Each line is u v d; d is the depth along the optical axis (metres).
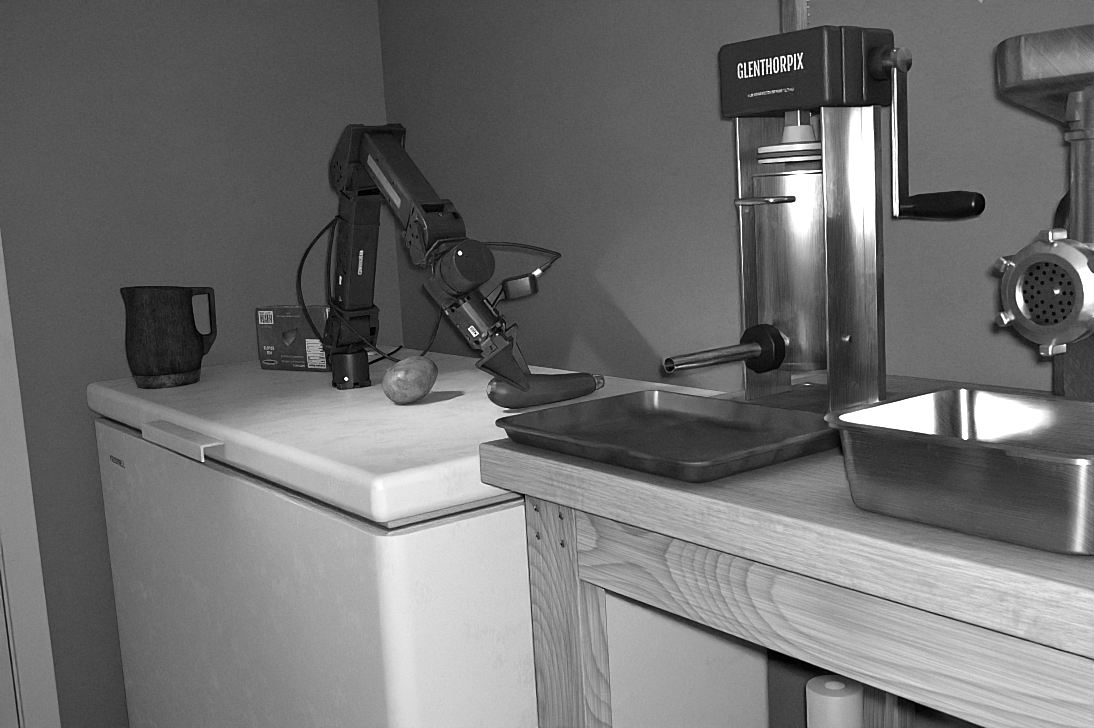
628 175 1.974
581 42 2.028
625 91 1.953
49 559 2.242
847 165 1.298
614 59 1.965
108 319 2.274
